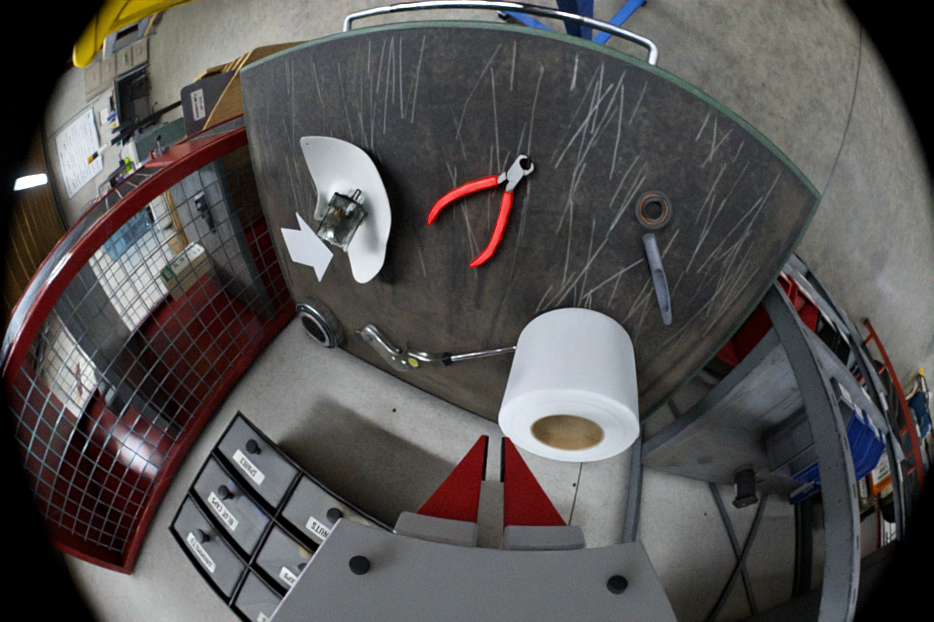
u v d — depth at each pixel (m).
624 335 0.280
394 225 0.319
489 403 0.501
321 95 0.227
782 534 0.316
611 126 0.172
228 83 0.518
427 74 0.191
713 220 0.177
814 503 0.336
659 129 0.156
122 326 0.341
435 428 0.537
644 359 0.305
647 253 0.217
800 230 0.126
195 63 0.928
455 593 0.051
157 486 0.244
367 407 0.542
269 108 0.251
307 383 0.548
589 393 0.217
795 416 0.242
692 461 0.434
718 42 0.395
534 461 0.515
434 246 0.319
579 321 0.277
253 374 0.529
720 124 0.126
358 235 0.344
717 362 0.694
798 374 0.165
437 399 0.581
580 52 0.142
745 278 0.188
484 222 0.275
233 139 0.306
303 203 0.349
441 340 0.430
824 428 0.103
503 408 0.271
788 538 0.297
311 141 0.229
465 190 0.246
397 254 0.348
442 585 0.053
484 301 0.345
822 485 0.079
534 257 0.280
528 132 0.202
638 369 0.319
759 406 0.282
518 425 0.283
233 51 0.884
